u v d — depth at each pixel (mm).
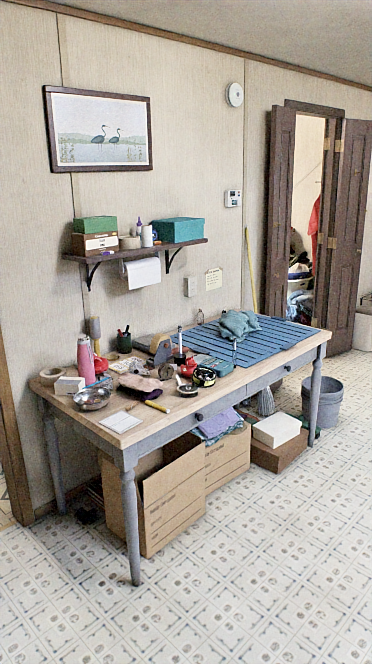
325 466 2593
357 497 2337
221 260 2811
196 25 2052
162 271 2477
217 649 1594
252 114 2716
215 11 1872
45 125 1830
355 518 2195
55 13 1751
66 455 2286
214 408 1966
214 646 1605
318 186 4858
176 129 2324
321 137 4693
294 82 2940
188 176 2457
